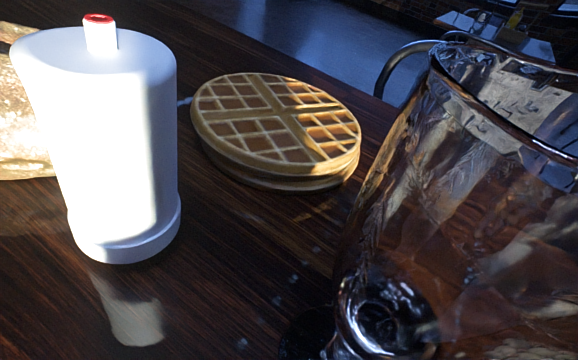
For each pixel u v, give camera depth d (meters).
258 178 0.275
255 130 0.291
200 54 0.474
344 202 0.299
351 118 0.348
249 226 0.252
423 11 5.144
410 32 4.968
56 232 0.211
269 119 0.309
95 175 0.143
